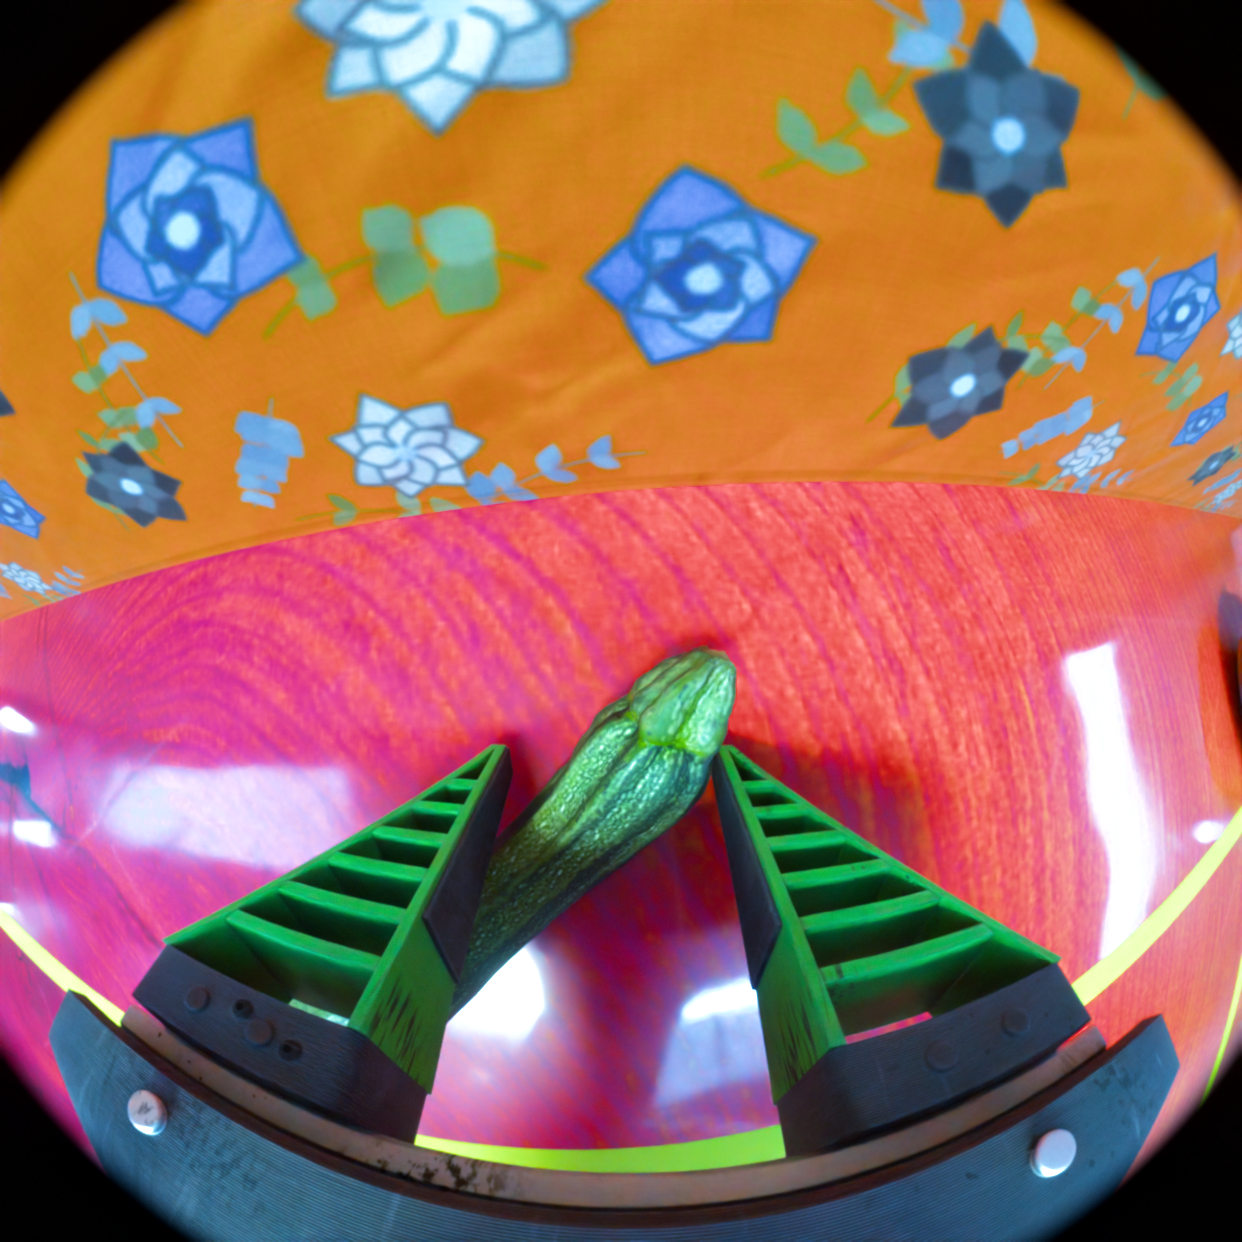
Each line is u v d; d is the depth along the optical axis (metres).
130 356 0.064
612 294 0.090
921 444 0.143
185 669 0.137
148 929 0.095
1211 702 0.123
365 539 0.156
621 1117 0.086
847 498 0.162
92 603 0.149
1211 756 0.111
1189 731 0.119
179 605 0.148
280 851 0.115
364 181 0.053
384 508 0.153
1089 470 0.151
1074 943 0.093
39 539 0.102
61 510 0.096
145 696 0.132
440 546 0.155
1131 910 0.092
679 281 0.087
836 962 0.060
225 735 0.128
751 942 0.070
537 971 0.106
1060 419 0.121
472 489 0.151
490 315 0.091
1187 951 0.071
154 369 0.071
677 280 0.087
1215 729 0.116
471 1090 0.088
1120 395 0.101
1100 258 0.055
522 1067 0.093
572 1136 0.082
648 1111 0.087
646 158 0.059
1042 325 0.084
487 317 0.091
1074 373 0.098
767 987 0.060
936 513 0.161
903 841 0.117
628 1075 0.092
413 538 0.156
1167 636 0.139
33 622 0.145
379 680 0.137
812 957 0.050
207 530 0.140
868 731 0.130
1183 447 0.118
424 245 0.070
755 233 0.075
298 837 0.117
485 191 0.062
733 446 0.144
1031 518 0.162
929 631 0.142
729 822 0.096
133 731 0.126
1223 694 0.123
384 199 0.058
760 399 0.124
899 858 0.115
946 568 0.152
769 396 0.123
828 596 0.147
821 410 0.129
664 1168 0.076
